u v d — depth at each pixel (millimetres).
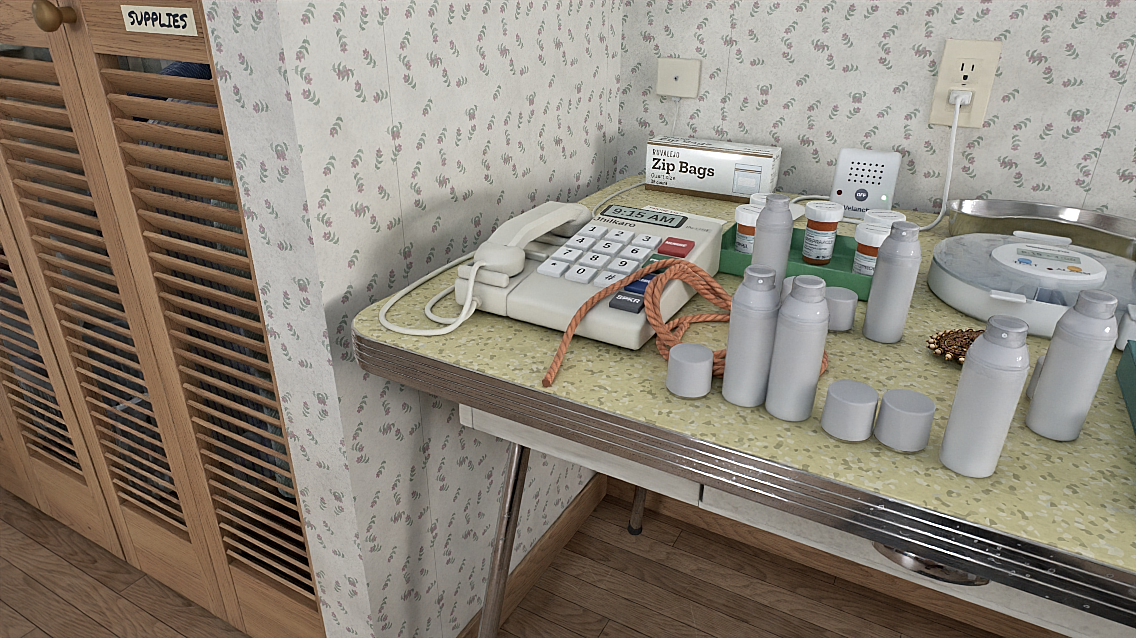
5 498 1568
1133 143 930
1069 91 942
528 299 681
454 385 634
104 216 949
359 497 869
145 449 1166
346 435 825
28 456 1426
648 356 643
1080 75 930
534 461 1272
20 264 1122
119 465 1278
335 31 686
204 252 878
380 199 789
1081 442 531
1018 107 975
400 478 934
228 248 955
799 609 1321
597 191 1256
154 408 1086
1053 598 444
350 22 699
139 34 776
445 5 812
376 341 665
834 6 1036
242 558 1145
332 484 870
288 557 1070
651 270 686
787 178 1161
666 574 1394
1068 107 948
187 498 1148
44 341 1186
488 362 629
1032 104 966
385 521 926
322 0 665
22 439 1408
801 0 1054
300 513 993
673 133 1226
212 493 1110
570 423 583
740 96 1149
